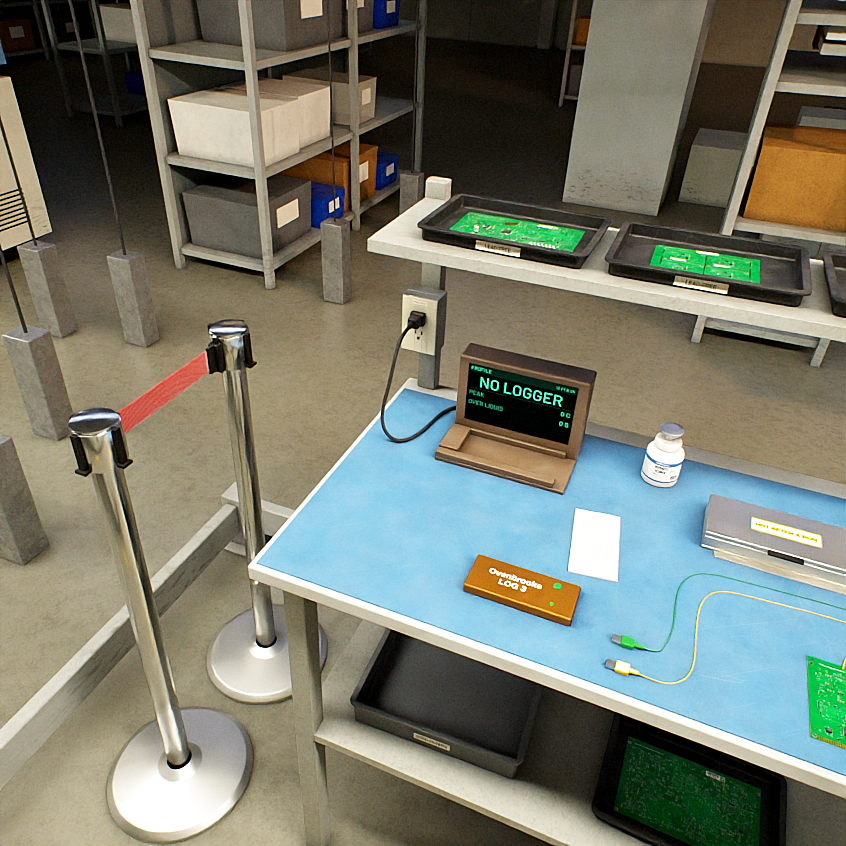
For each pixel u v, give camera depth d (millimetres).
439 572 1101
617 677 961
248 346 1477
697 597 1082
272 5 3657
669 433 1242
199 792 1692
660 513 1234
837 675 978
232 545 2382
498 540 1164
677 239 1154
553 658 981
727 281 985
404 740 1362
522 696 1445
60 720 1770
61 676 1762
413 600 1054
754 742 896
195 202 4044
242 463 1642
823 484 1322
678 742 1373
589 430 1434
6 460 2125
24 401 2771
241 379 1526
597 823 1254
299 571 1092
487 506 1231
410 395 1512
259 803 1709
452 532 1175
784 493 1293
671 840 1234
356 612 1055
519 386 1299
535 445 1348
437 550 1140
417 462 1324
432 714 1404
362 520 1190
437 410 1469
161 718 1607
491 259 1084
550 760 1342
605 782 1309
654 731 1385
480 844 1653
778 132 3453
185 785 1700
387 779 1766
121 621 1901
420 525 1185
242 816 1684
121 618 1909
